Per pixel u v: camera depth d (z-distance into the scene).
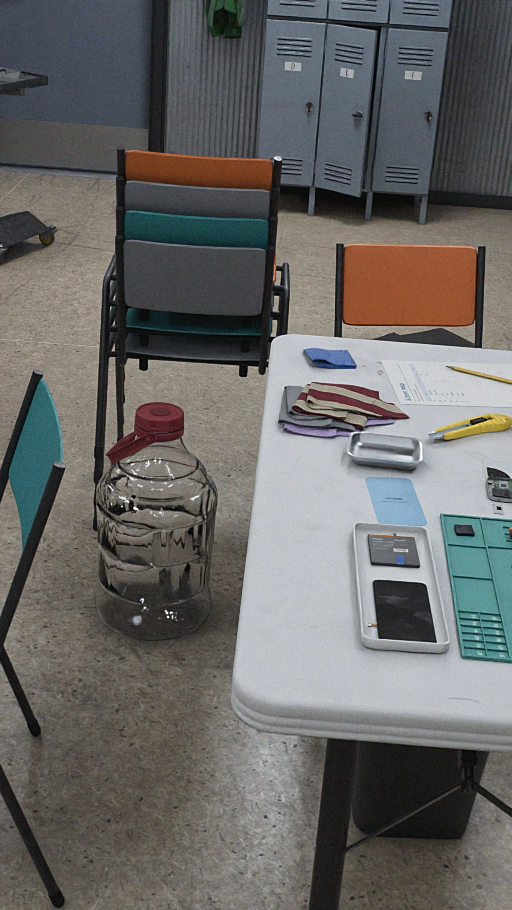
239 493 3.389
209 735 2.418
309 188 6.647
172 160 2.711
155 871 2.077
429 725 1.324
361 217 6.376
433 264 2.931
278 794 2.274
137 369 4.193
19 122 6.812
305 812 2.234
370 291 2.910
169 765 2.328
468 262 2.939
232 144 6.687
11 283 4.969
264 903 2.028
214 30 6.369
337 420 2.007
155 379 4.120
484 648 1.434
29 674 2.562
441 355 2.360
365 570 1.584
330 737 1.338
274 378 2.191
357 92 5.900
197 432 3.746
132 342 3.118
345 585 1.552
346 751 1.397
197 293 2.876
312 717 1.327
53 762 2.314
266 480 1.812
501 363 2.342
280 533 1.666
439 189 6.739
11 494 3.293
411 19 5.873
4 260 5.255
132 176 2.750
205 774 2.311
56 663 2.604
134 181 2.736
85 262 5.307
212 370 4.231
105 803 2.221
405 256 2.918
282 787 2.292
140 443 2.562
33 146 6.866
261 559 1.598
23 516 1.905
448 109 6.549
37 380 2.007
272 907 2.021
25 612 2.775
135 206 2.777
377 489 1.808
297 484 1.807
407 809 2.152
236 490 3.404
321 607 1.501
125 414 3.835
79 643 2.677
